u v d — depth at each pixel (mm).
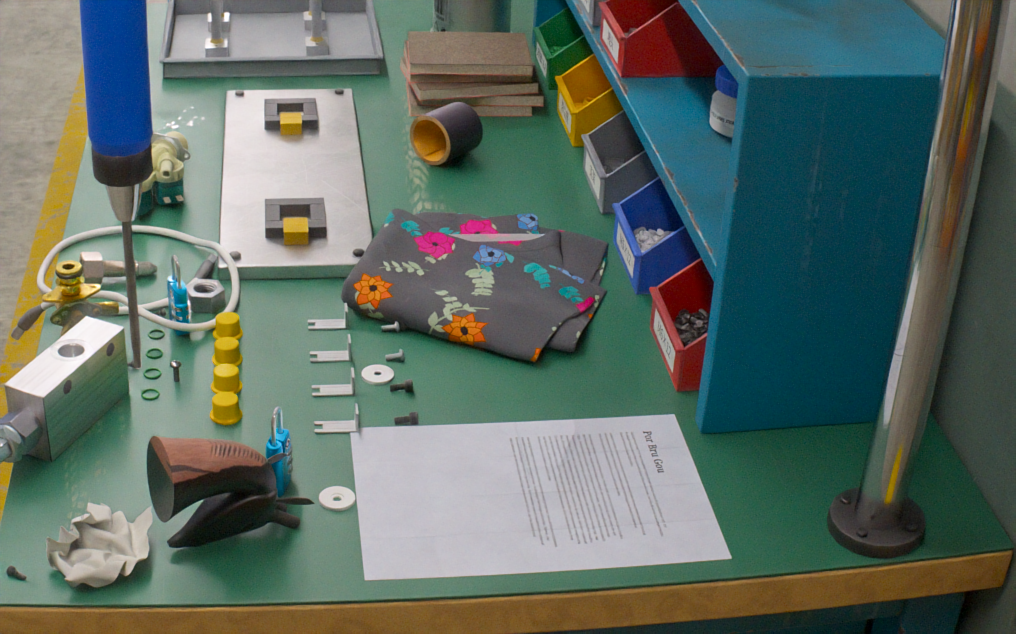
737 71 1050
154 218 1461
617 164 1556
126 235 890
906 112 1049
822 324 1120
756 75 1028
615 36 1454
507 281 1329
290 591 985
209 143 1618
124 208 875
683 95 1402
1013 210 1046
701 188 1228
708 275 1277
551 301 1299
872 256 1098
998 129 1068
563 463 1120
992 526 1042
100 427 1148
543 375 1229
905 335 962
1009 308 1052
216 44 1829
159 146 1492
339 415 1173
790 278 1100
